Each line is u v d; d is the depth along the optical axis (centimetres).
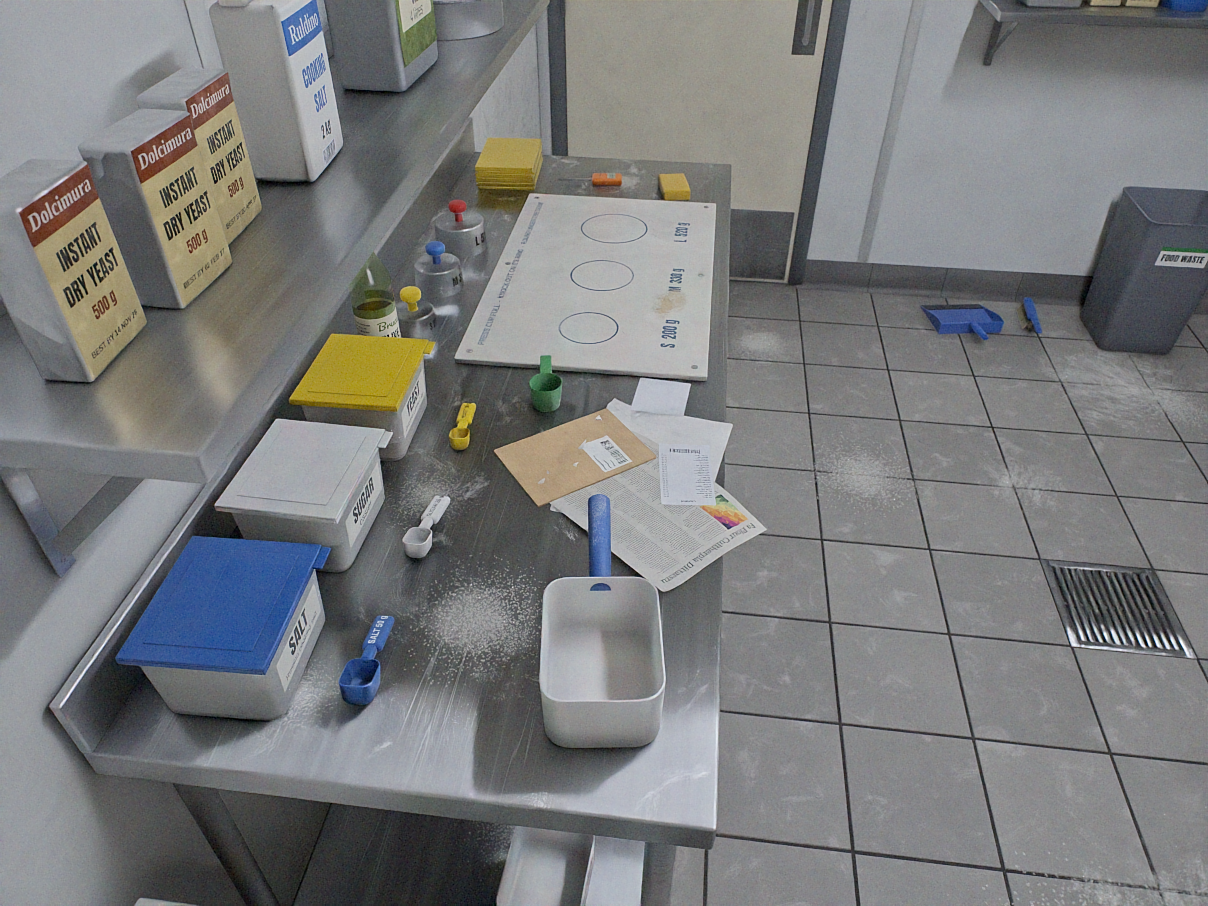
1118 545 244.4
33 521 84.9
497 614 110.2
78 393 68.9
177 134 74.7
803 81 307.8
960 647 216.9
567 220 196.5
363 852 150.3
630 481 129.7
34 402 68.0
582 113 324.8
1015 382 305.7
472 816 93.1
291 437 118.6
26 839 88.9
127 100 95.1
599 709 90.3
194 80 82.6
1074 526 250.2
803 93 310.4
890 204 332.0
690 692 101.3
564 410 143.4
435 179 199.5
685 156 330.3
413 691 101.3
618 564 116.9
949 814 183.4
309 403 125.7
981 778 189.9
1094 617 226.1
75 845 96.6
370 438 118.8
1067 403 296.2
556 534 121.2
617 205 202.9
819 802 185.4
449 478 130.3
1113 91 297.2
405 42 123.5
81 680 92.2
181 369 71.5
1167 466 270.8
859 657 214.5
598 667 103.5
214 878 128.3
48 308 65.4
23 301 65.1
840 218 338.0
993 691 207.0
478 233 184.2
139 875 109.2
